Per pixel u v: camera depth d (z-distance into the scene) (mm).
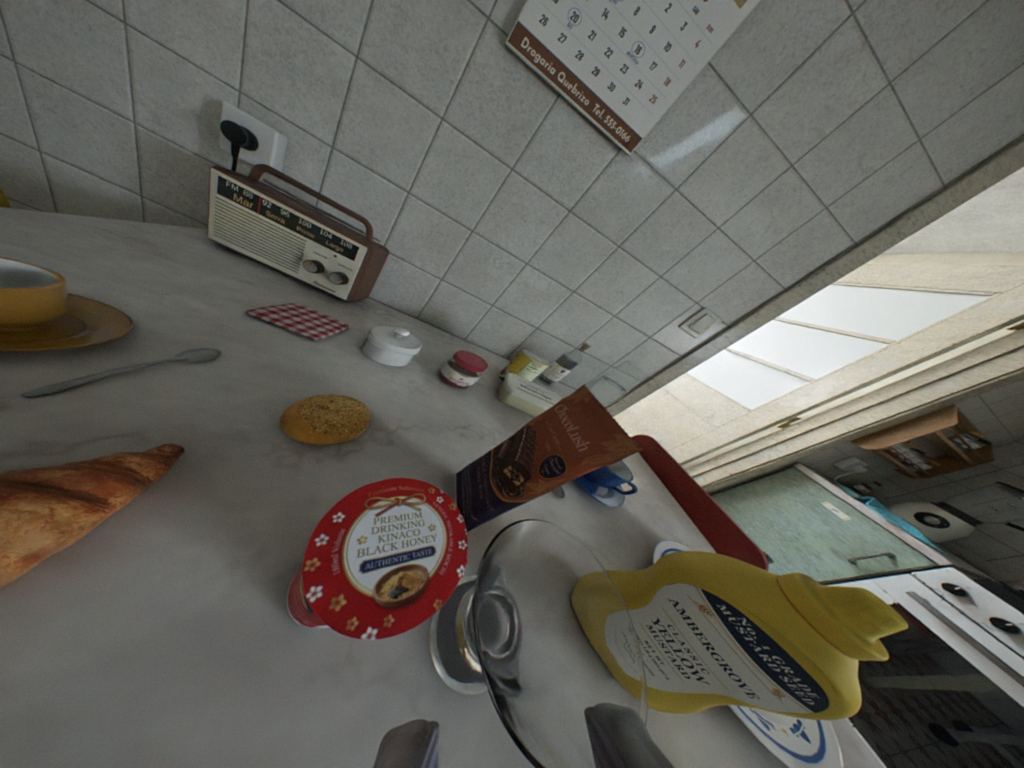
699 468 1362
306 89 414
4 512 103
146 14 366
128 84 409
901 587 798
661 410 1708
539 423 197
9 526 102
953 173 490
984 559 992
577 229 547
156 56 391
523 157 470
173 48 386
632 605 185
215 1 359
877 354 1048
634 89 408
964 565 866
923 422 934
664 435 1590
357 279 484
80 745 91
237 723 108
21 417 154
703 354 753
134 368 204
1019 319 847
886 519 886
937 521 976
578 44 379
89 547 127
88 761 90
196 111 429
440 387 423
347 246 444
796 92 420
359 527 108
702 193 508
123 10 364
